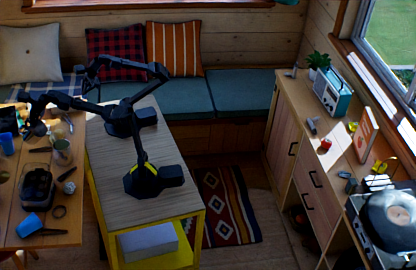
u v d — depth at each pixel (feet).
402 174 7.029
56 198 6.372
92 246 8.647
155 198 6.959
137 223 6.574
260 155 10.563
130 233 7.984
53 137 7.082
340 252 7.234
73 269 8.220
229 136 10.281
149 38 10.159
